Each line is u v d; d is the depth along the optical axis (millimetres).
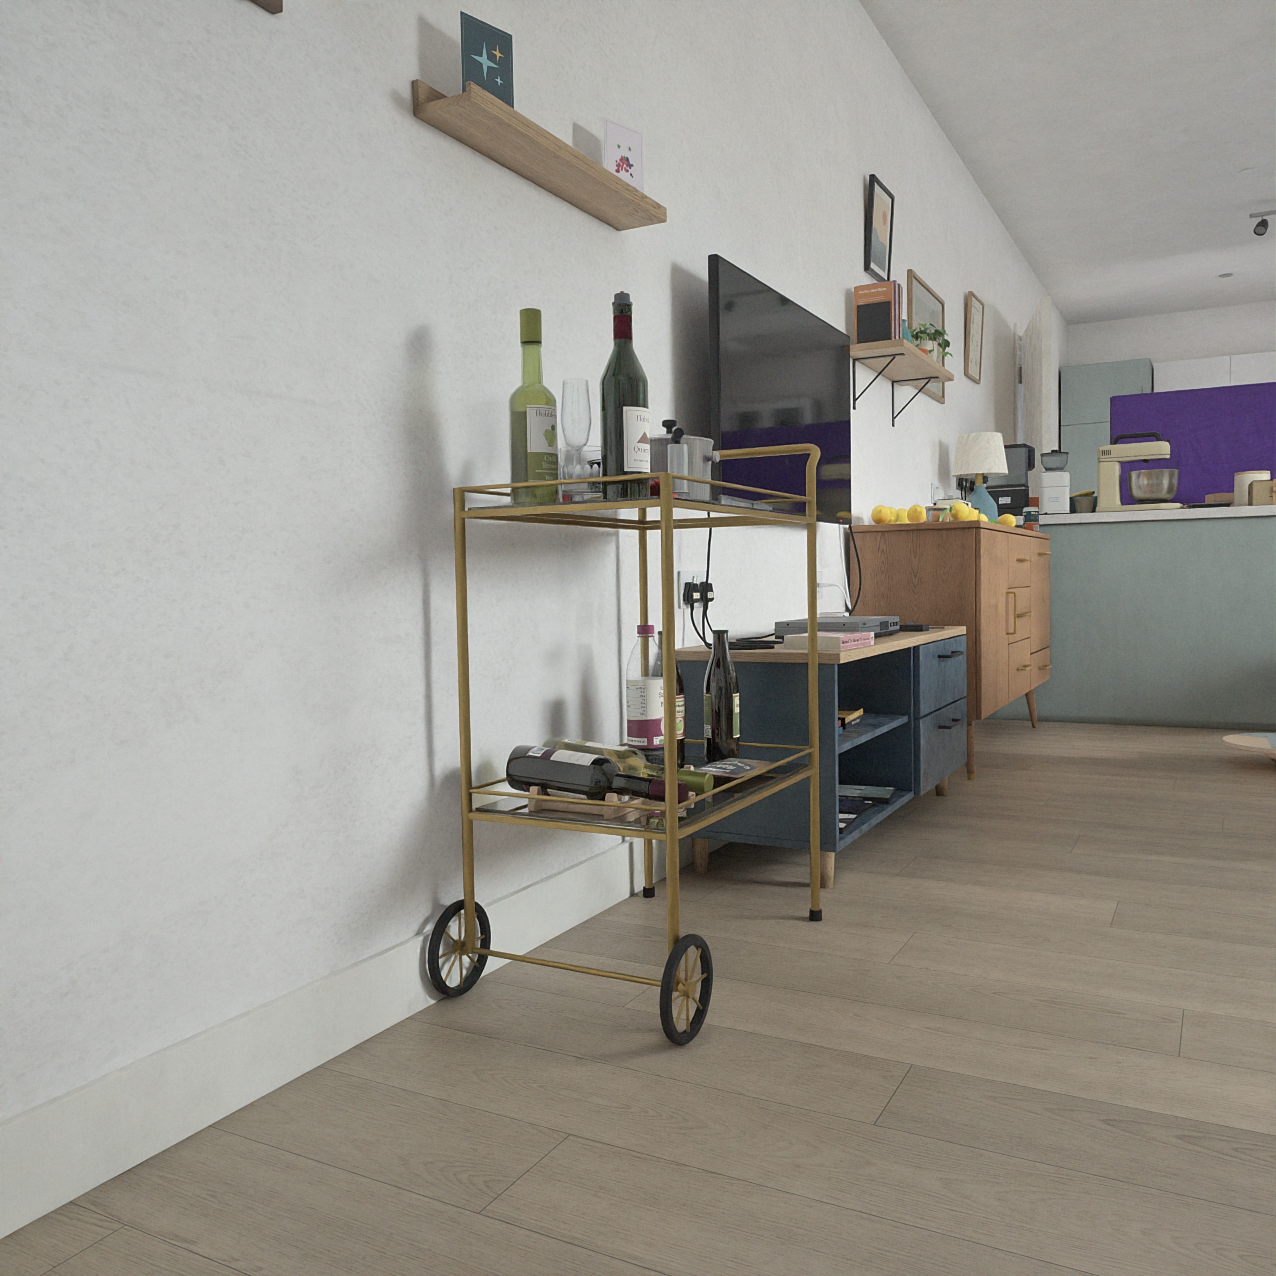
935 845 2619
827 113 3358
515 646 1900
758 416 2601
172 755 1282
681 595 2460
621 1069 1446
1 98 1099
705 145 2577
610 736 2196
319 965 1493
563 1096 1372
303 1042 1447
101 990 1203
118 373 1216
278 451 1423
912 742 2739
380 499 1595
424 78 1676
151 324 1254
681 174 2465
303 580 1463
